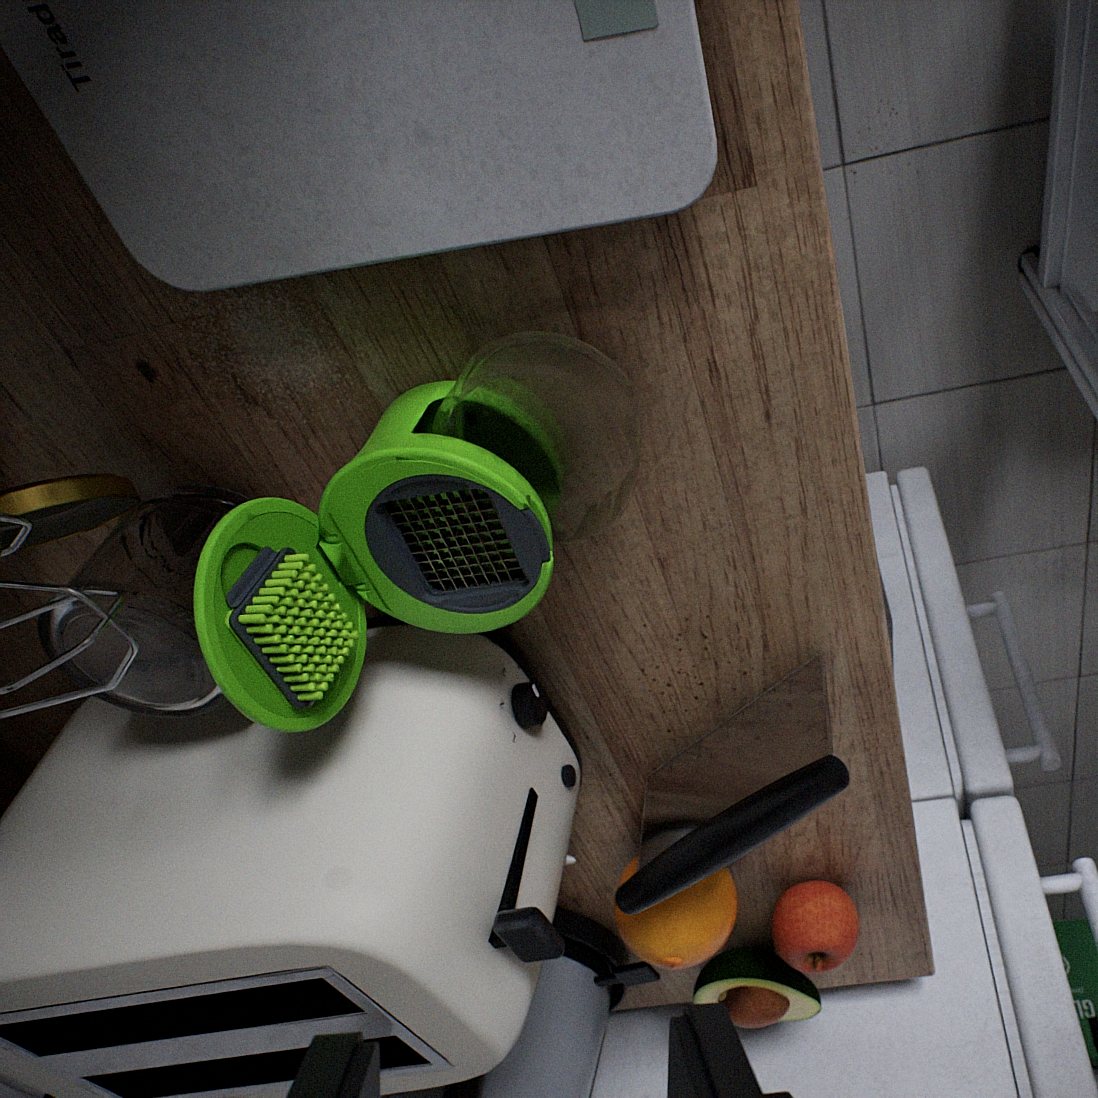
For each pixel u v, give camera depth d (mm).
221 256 331
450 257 350
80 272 352
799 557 453
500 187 316
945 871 882
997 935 835
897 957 742
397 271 353
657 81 294
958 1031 770
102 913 368
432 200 319
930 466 1440
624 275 355
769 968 689
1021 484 1466
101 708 475
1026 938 816
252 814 384
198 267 334
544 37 286
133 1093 453
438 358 378
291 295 359
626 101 298
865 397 1356
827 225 343
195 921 354
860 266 1222
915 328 1283
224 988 367
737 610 477
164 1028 406
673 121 302
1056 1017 761
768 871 651
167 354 376
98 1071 424
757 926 705
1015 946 813
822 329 371
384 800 383
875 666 507
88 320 365
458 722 424
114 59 289
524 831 447
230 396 389
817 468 417
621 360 379
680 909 563
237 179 314
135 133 303
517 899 434
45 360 377
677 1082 114
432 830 385
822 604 474
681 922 563
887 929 710
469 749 422
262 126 302
